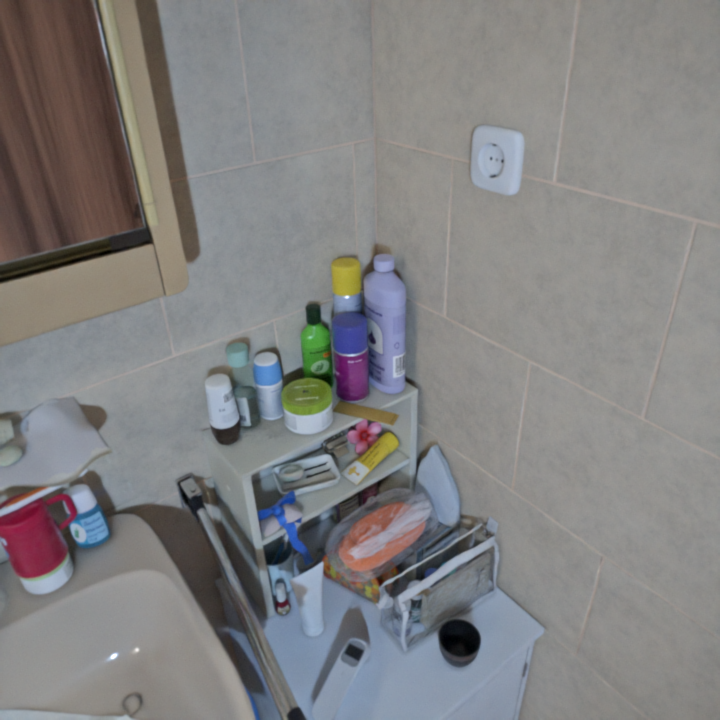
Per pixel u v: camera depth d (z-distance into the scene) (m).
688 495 0.729
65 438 0.750
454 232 0.899
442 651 0.976
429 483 1.144
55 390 0.821
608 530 0.856
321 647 1.039
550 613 1.033
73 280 0.634
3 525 0.757
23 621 0.793
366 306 1.016
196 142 0.799
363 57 0.897
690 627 0.796
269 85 0.827
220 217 0.864
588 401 0.805
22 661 0.808
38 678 0.827
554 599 1.011
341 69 0.883
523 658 1.092
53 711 0.825
